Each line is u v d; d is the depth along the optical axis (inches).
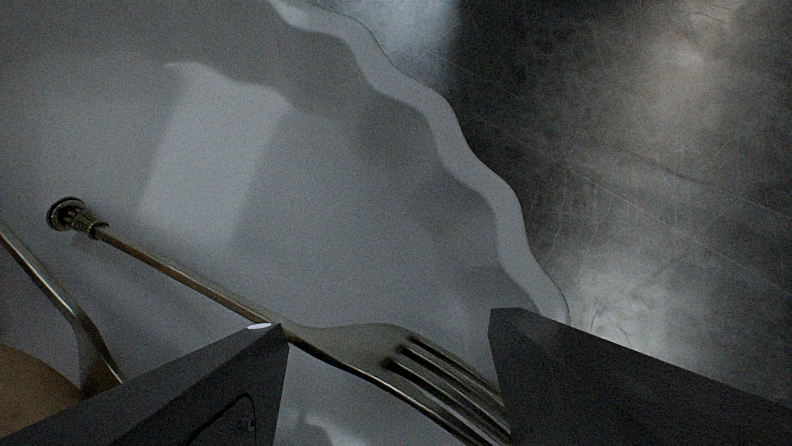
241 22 4.70
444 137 4.04
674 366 2.09
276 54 4.99
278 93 5.47
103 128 5.56
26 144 5.60
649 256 5.42
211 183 5.46
